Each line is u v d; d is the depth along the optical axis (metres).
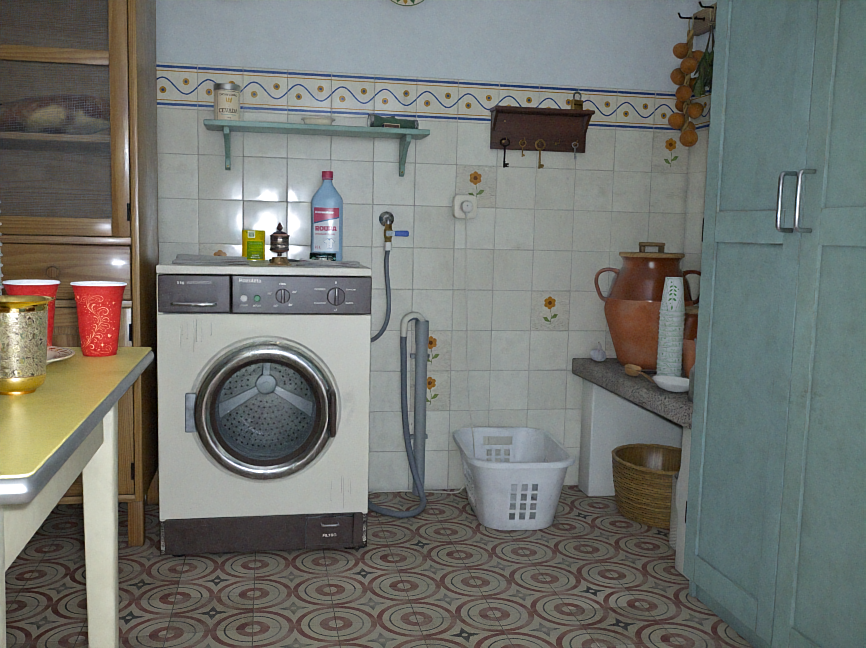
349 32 2.956
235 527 2.476
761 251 1.953
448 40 3.022
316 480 2.500
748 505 2.003
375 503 3.023
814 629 1.761
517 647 1.995
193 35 2.865
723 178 2.117
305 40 2.933
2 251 2.397
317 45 2.942
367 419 2.507
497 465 2.692
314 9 2.926
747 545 2.007
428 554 2.557
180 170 2.903
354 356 2.478
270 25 2.906
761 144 1.954
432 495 3.130
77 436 0.837
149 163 2.671
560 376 3.239
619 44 3.137
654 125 3.194
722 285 2.120
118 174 2.430
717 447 2.141
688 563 2.270
